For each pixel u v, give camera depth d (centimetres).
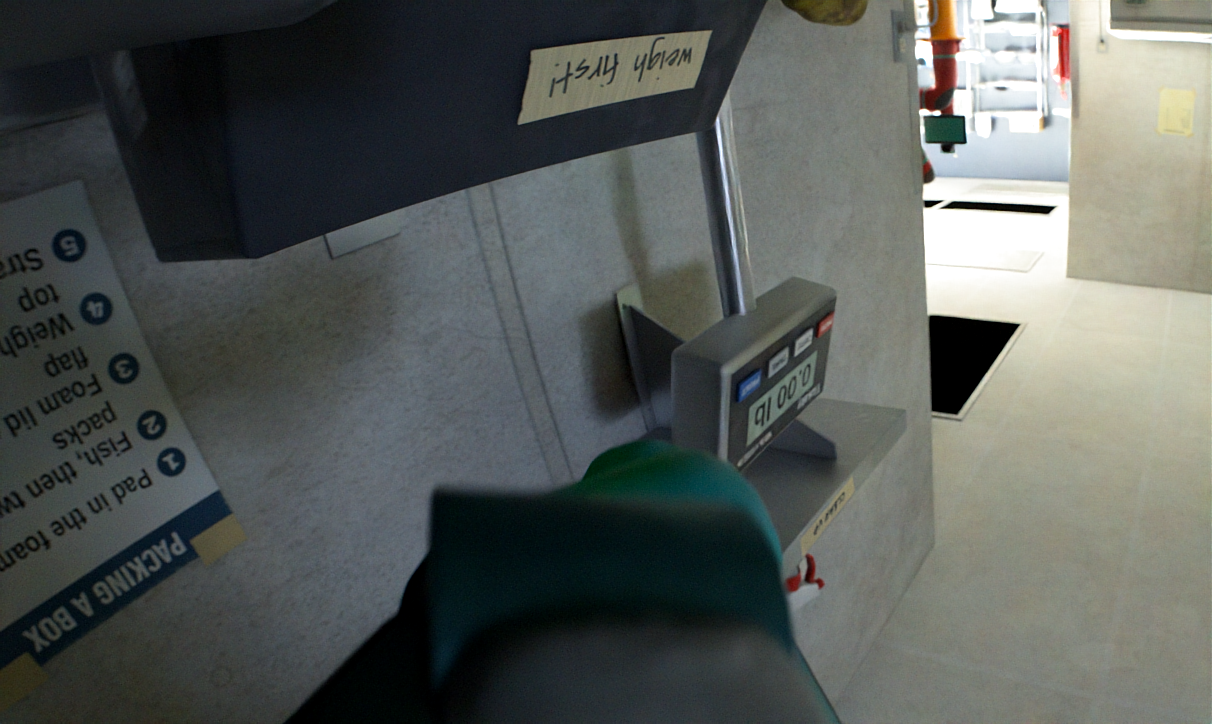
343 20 11.4
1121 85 368.6
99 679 30.8
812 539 67.7
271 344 41.6
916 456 184.4
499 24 15.2
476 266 58.4
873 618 174.7
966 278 456.1
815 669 146.5
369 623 52.6
